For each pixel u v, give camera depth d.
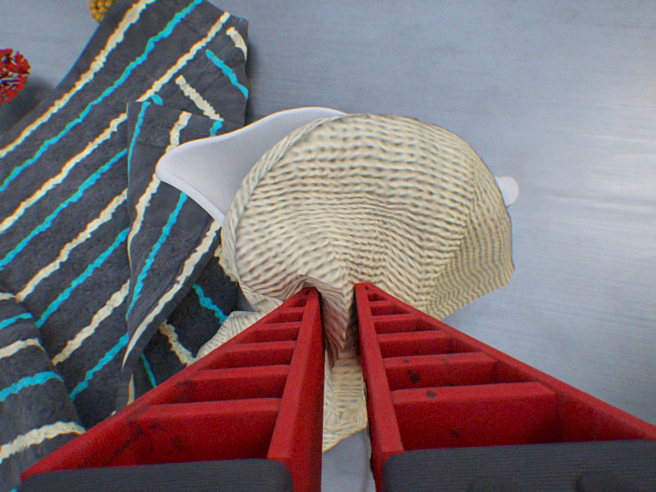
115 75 0.276
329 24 0.280
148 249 0.206
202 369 0.062
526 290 0.203
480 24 0.266
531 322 0.198
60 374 0.207
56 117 0.269
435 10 0.275
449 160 0.098
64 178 0.251
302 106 0.258
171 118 0.232
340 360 0.089
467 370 0.056
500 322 0.199
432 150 0.097
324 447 0.171
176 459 0.051
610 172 0.221
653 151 0.223
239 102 0.245
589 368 0.188
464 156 0.100
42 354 0.195
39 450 0.174
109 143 0.257
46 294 0.224
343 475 0.183
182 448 0.050
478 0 0.274
